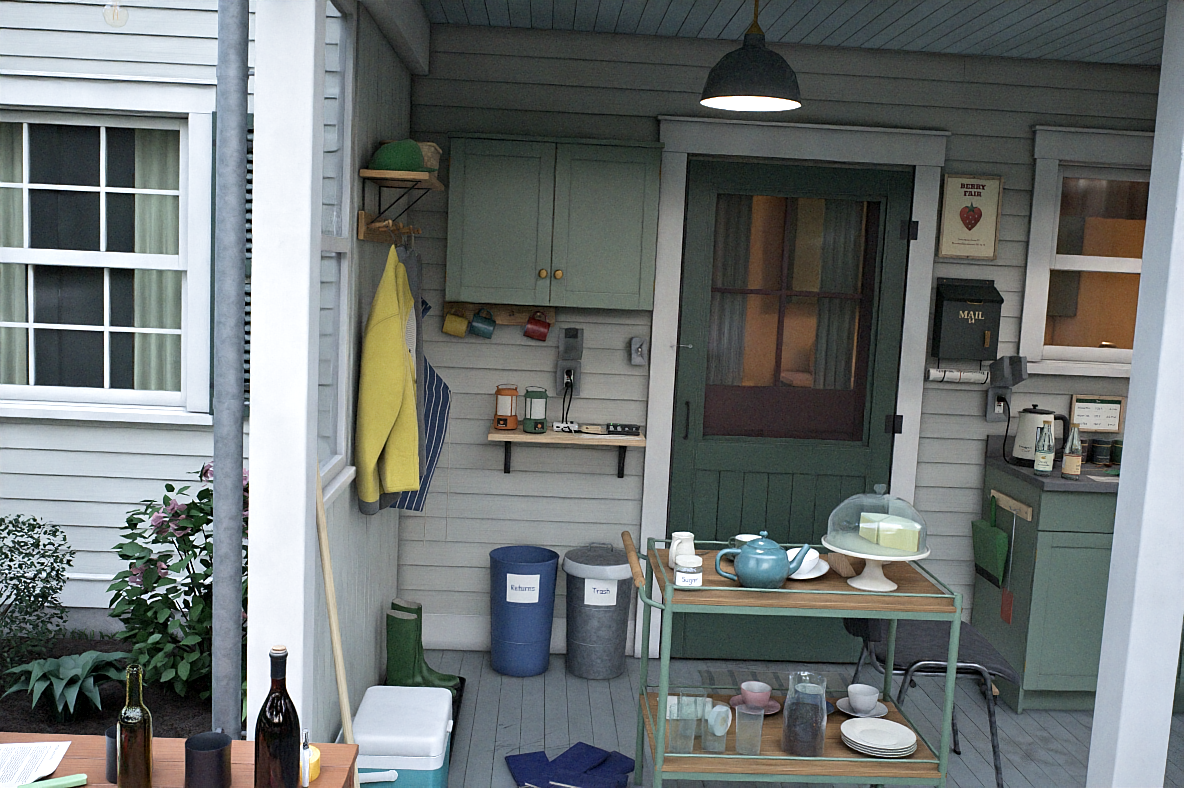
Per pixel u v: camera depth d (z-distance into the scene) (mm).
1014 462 4331
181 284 4628
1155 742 2478
